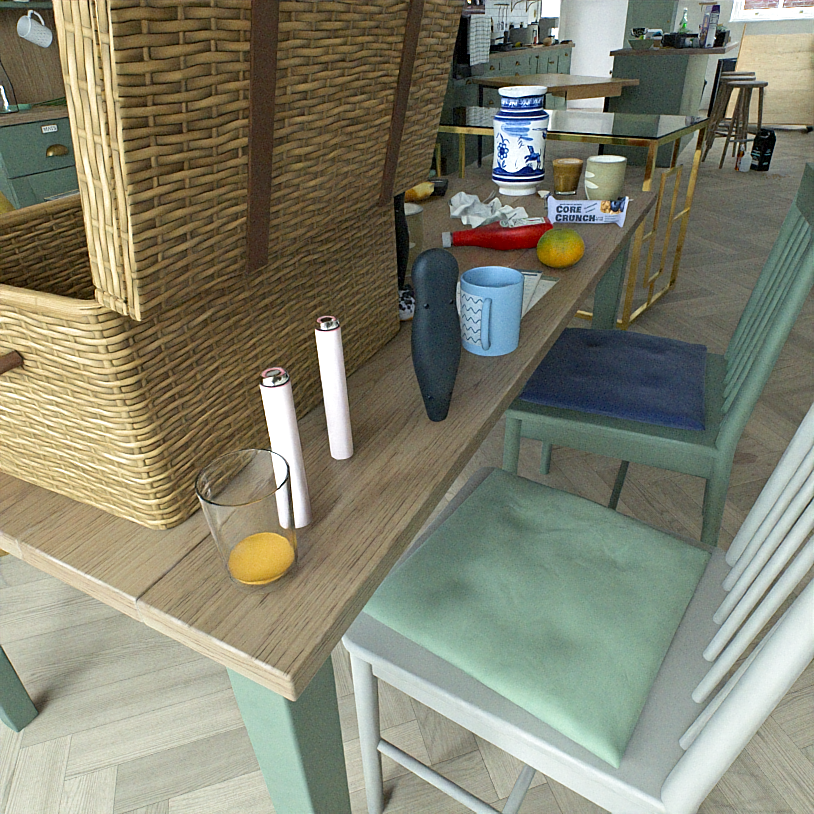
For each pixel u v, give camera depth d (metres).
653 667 0.701
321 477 0.590
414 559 0.851
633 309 2.765
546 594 0.776
